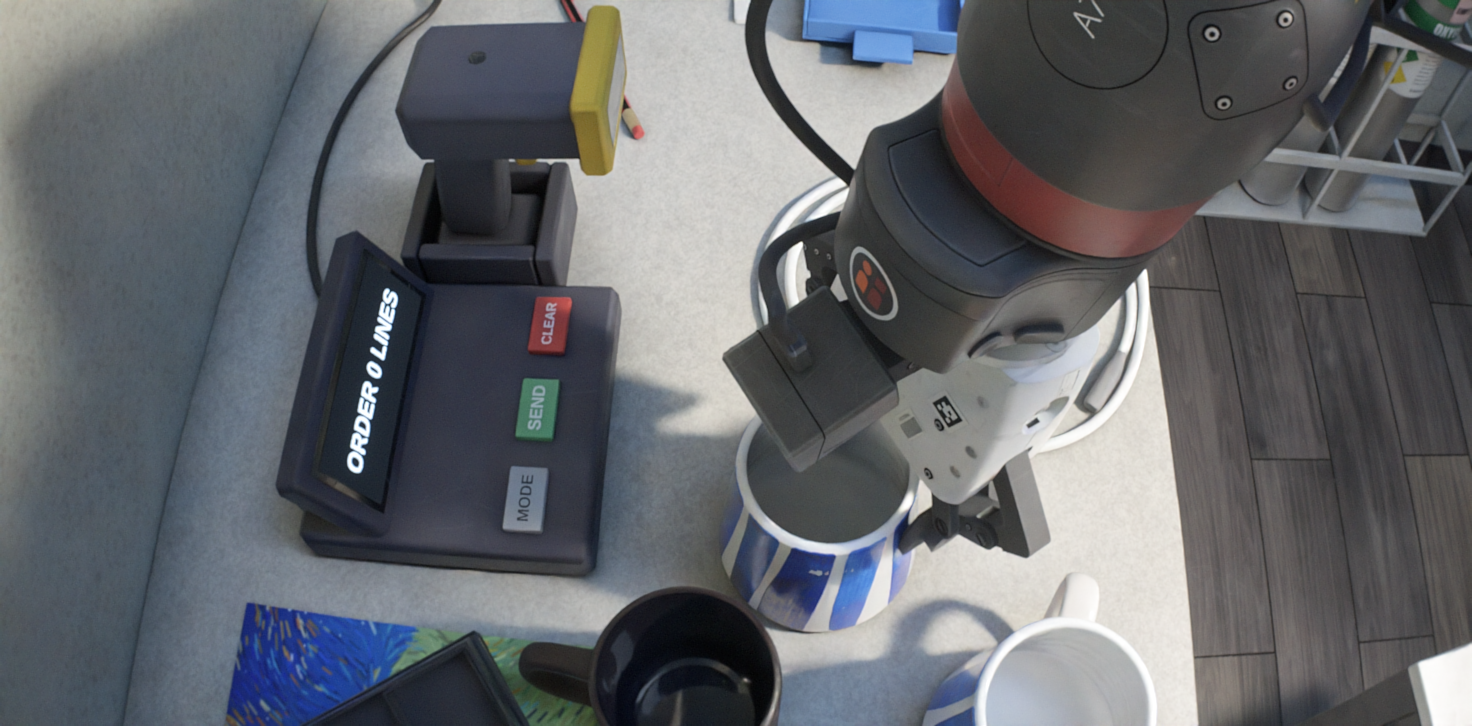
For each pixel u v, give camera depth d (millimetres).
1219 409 1608
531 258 591
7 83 398
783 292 637
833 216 357
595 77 490
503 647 533
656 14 750
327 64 733
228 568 550
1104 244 288
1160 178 253
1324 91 1520
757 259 648
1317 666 1403
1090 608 469
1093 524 568
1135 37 224
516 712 507
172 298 579
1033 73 250
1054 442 585
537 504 537
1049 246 294
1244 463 1563
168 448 578
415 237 596
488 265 594
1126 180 256
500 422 563
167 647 526
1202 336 1671
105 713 490
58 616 454
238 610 539
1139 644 535
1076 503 574
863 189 305
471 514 538
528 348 580
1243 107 229
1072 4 231
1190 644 534
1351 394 1620
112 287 511
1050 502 574
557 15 751
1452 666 679
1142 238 287
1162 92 230
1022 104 258
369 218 664
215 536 559
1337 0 209
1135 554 559
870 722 518
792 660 534
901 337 321
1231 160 246
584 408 567
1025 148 266
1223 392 1622
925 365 326
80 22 452
